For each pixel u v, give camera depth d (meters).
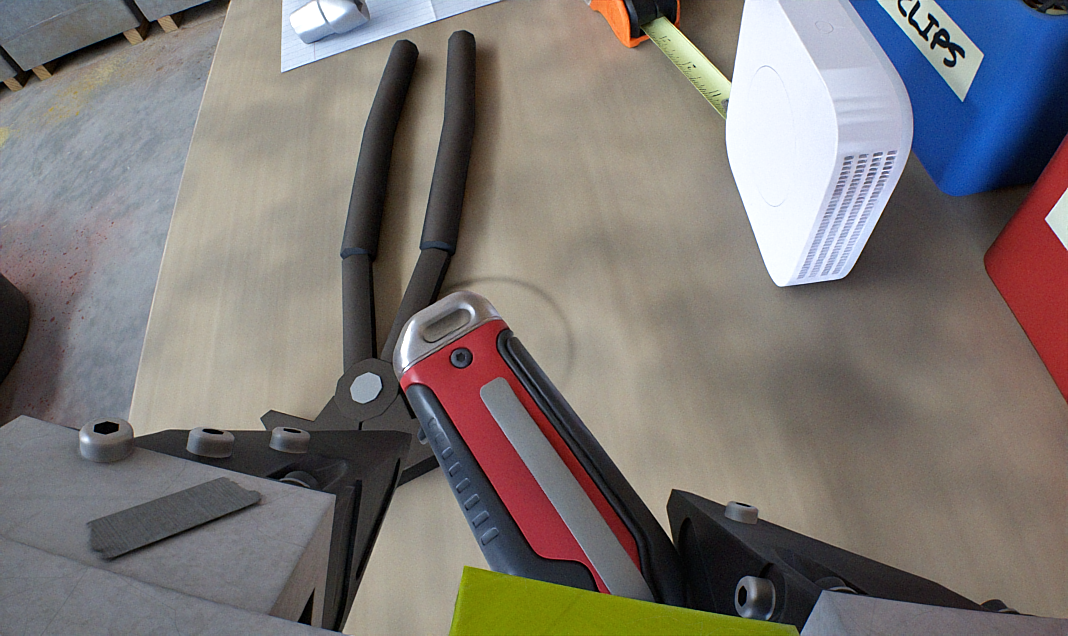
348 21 0.369
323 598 0.075
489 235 0.277
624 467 0.212
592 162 0.288
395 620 0.200
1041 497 0.178
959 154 0.223
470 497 0.122
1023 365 0.200
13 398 1.492
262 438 0.098
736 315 0.233
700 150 0.279
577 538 0.114
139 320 1.536
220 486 0.067
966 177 0.228
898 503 0.188
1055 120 0.203
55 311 1.624
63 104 2.231
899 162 0.167
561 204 0.278
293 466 0.087
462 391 0.132
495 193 0.290
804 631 0.072
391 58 0.339
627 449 0.215
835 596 0.070
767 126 0.215
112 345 1.511
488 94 0.328
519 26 0.355
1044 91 0.190
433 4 0.384
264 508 0.066
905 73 0.244
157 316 0.292
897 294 0.224
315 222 0.303
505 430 0.126
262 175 0.330
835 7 0.181
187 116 1.973
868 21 0.261
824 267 0.210
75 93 2.254
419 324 0.140
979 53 0.195
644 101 0.302
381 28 0.381
